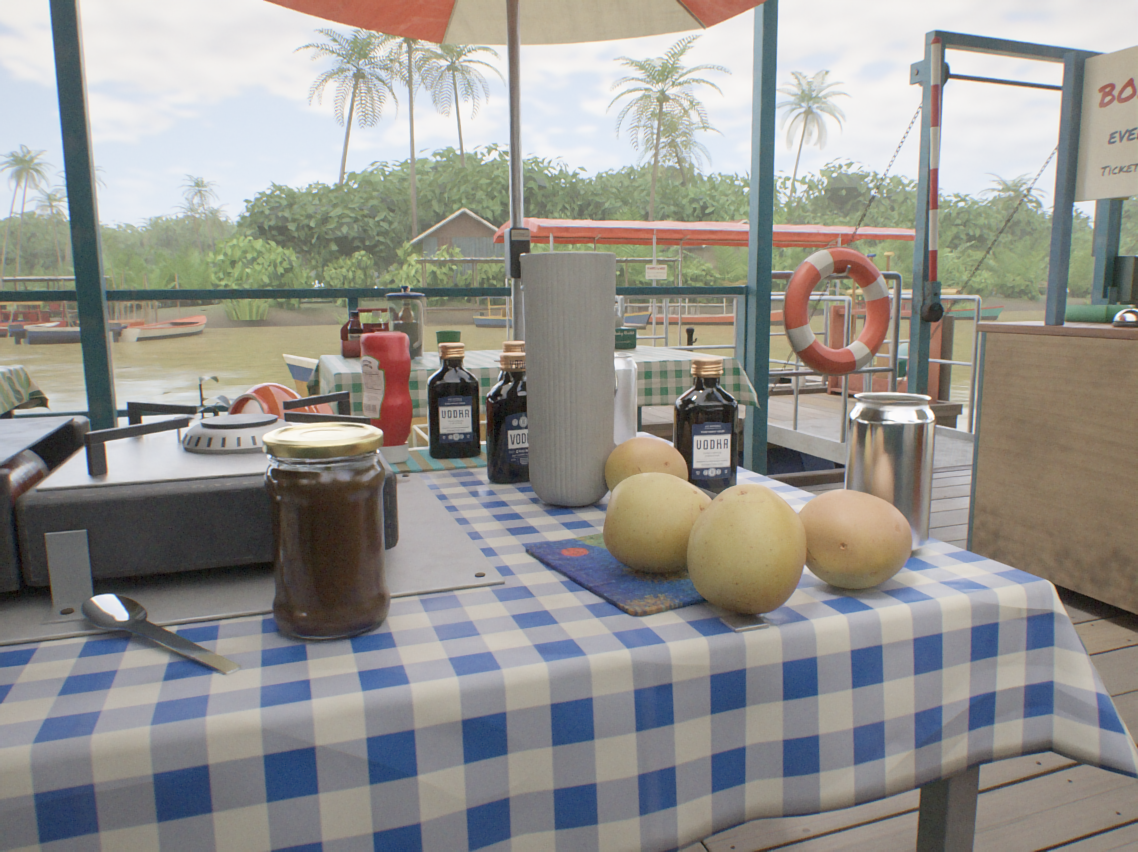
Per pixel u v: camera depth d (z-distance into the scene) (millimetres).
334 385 2226
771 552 508
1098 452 2397
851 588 576
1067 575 2519
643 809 491
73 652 489
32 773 384
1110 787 1613
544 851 478
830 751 535
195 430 674
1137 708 1918
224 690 442
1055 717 602
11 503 538
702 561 525
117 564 561
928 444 640
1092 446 2414
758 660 515
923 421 634
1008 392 2683
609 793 484
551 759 473
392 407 984
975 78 4216
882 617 547
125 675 459
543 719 469
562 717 473
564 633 513
